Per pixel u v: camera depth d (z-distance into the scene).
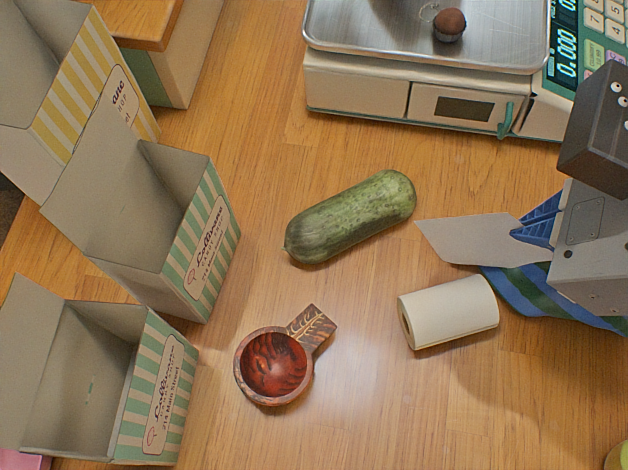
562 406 0.519
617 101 0.318
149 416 0.426
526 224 0.475
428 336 0.507
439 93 0.575
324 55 0.575
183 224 0.439
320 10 0.574
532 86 0.552
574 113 0.341
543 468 0.499
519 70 0.535
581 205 0.400
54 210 0.381
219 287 0.571
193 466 0.509
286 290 0.573
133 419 0.396
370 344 0.548
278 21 0.718
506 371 0.534
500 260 0.540
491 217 0.481
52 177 0.504
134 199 0.489
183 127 0.657
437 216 0.601
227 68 0.690
